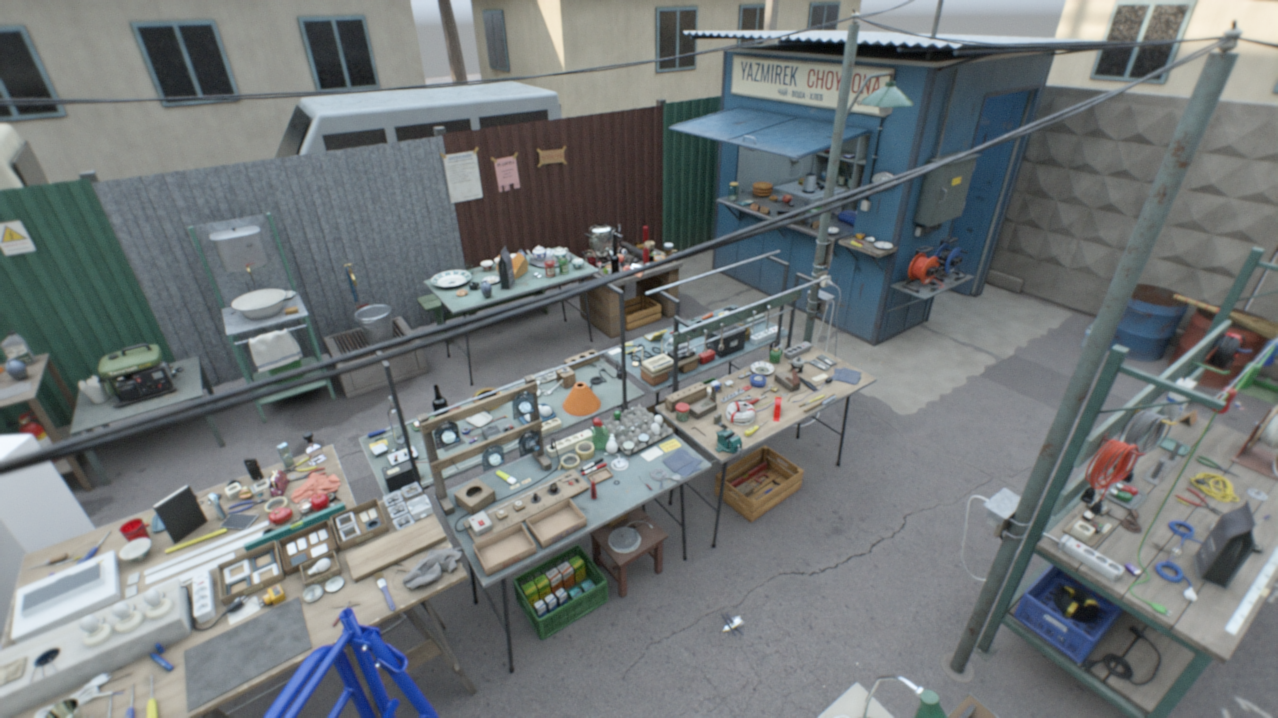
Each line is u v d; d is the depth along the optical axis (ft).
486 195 18.086
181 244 14.250
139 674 6.461
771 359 12.301
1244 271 9.208
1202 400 6.135
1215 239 15.840
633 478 9.419
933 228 16.639
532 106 22.666
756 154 21.348
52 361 13.772
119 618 6.537
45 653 6.373
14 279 12.787
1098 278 18.338
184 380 13.870
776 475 12.860
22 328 13.188
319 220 15.741
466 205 17.915
